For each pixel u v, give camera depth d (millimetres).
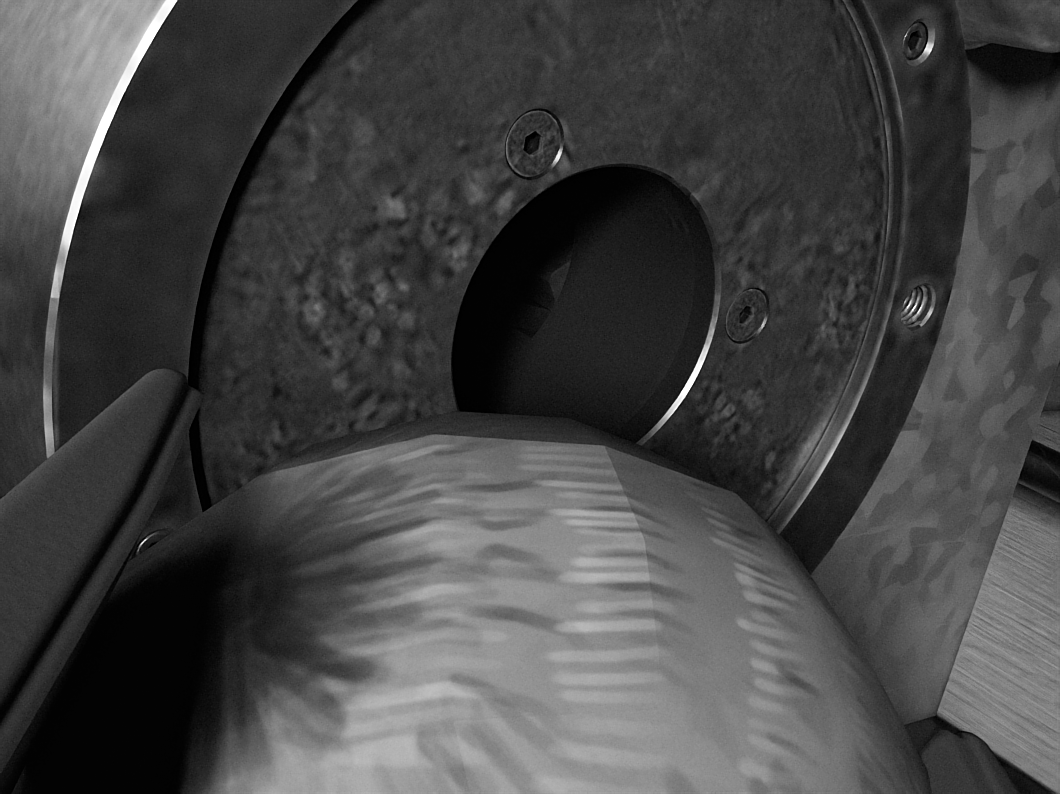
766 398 225
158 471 63
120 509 58
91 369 150
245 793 59
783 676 66
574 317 236
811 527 242
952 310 357
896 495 375
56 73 153
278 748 59
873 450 244
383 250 170
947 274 237
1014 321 377
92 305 147
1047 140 353
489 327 248
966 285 356
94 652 70
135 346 152
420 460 72
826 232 218
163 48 141
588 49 177
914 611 405
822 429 238
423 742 58
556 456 74
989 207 349
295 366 169
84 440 61
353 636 62
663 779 59
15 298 154
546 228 243
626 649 62
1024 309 377
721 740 61
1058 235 373
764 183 205
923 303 239
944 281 237
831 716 67
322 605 64
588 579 65
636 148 188
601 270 232
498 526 67
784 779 62
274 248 161
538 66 173
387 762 58
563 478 72
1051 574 597
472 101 169
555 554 66
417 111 165
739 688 64
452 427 77
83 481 58
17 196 155
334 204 163
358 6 155
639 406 217
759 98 198
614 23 177
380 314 173
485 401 229
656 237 217
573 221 236
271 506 72
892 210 226
